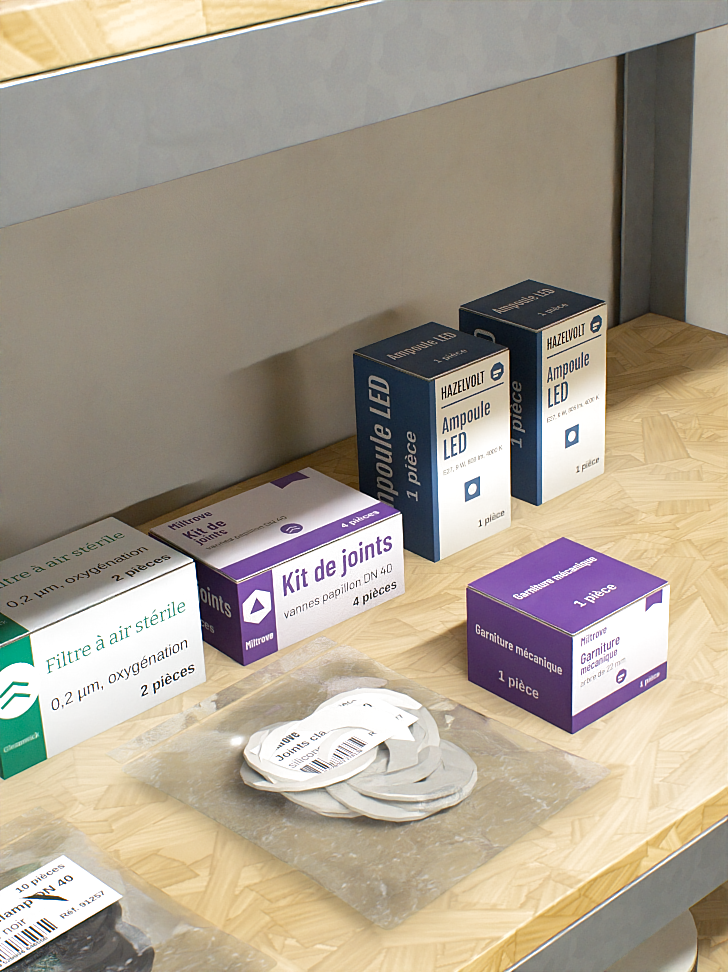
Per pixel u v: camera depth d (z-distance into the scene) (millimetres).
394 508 976
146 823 815
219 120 512
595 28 608
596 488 1100
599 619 851
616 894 784
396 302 1197
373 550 968
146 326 1061
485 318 1061
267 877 776
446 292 1227
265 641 937
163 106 497
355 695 864
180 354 1085
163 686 902
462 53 569
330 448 1170
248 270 1102
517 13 581
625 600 865
